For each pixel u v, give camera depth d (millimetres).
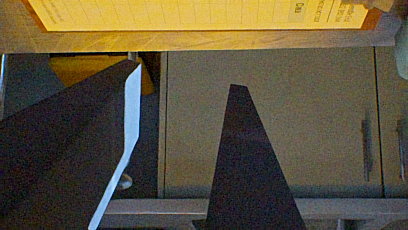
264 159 55
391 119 1954
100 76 62
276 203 51
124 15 647
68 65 2141
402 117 1954
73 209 60
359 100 1976
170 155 1974
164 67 2049
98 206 66
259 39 709
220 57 2044
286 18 650
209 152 1967
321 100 1985
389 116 1957
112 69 63
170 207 1887
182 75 2038
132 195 2536
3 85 1840
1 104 1825
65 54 2143
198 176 1951
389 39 708
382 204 1847
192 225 2112
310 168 1933
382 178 1922
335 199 1860
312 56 2023
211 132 1983
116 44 726
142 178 2550
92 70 2166
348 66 2007
